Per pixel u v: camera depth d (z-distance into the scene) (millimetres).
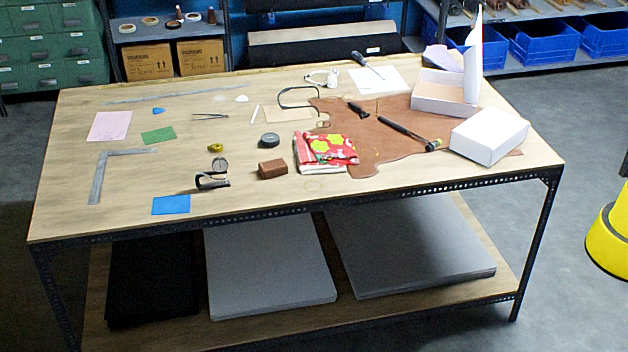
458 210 2849
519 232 3092
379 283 2474
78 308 2675
